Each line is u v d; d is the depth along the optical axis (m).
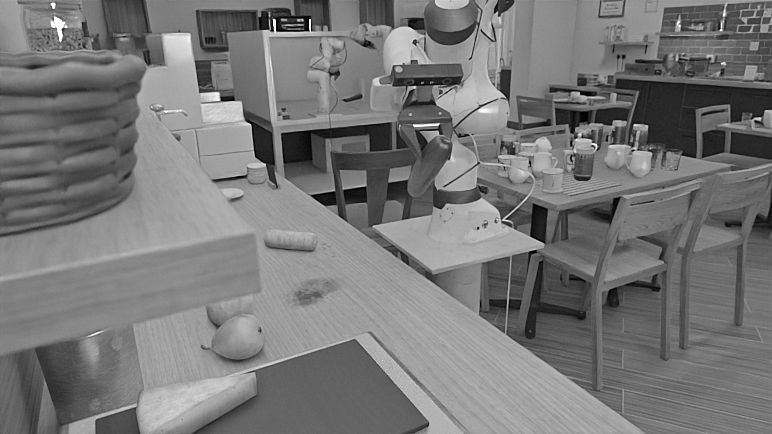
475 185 1.331
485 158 3.003
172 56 1.625
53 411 0.703
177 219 0.239
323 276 1.088
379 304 0.970
